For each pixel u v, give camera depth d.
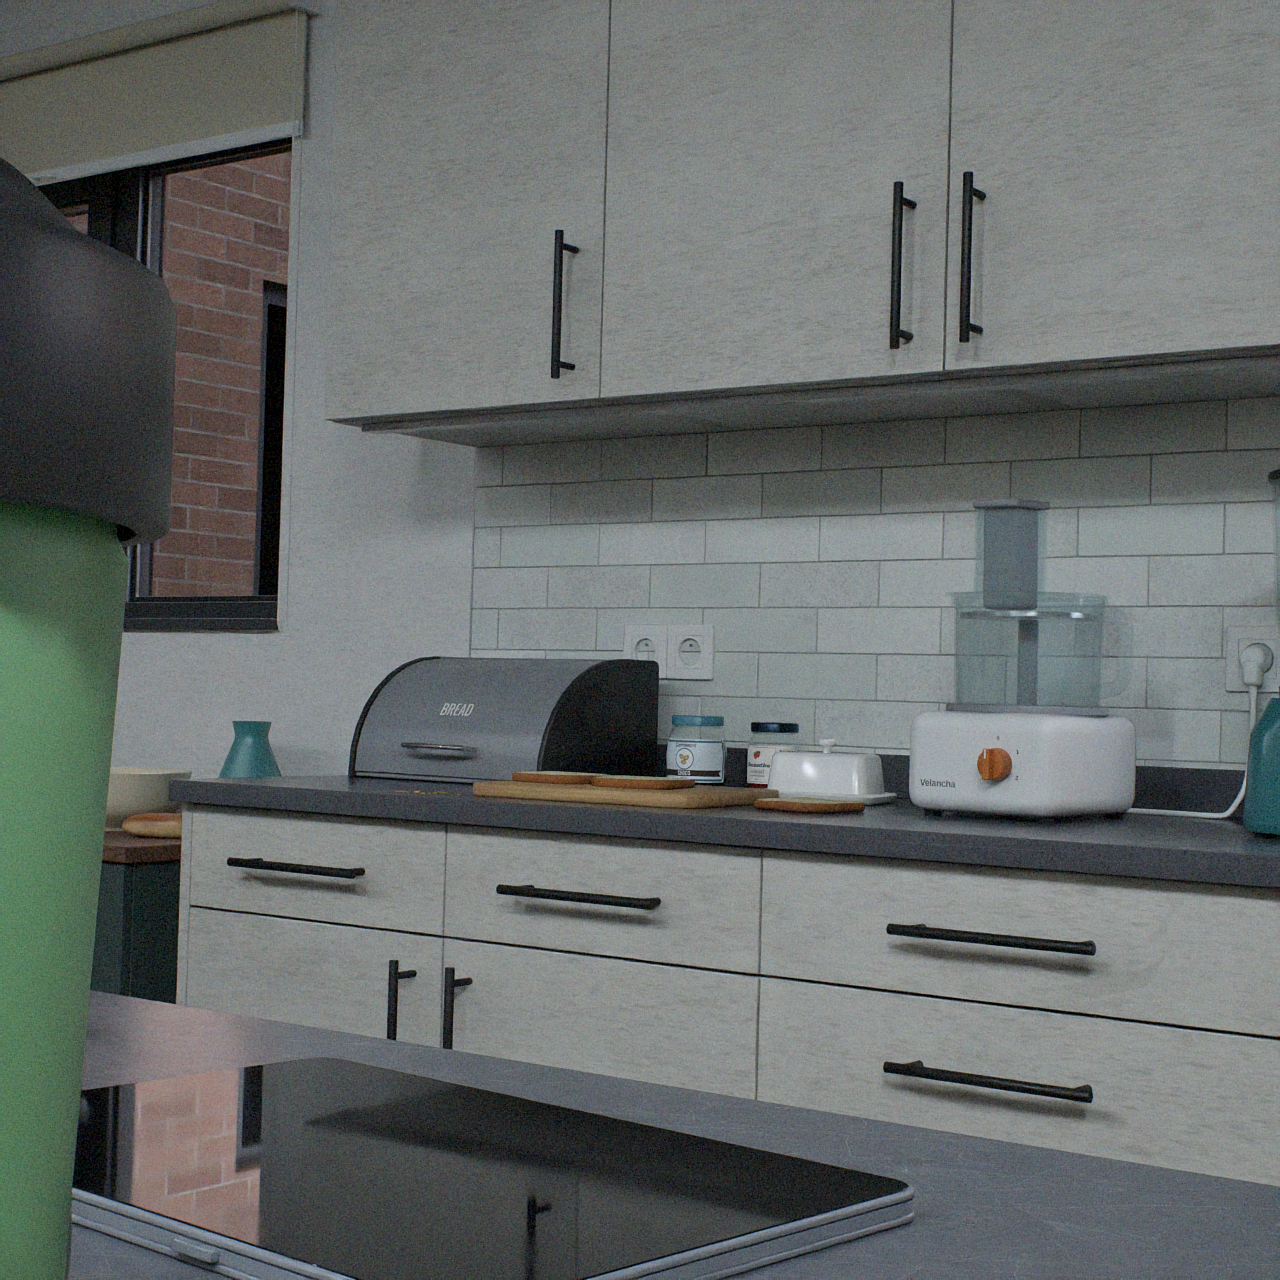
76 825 0.156
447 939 2.573
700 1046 2.342
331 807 2.664
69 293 0.144
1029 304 2.407
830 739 2.713
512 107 2.886
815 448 2.979
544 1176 0.542
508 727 2.900
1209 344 2.276
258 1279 0.465
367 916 2.654
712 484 3.083
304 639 3.586
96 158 3.936
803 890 2.268
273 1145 0.569
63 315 0.144
